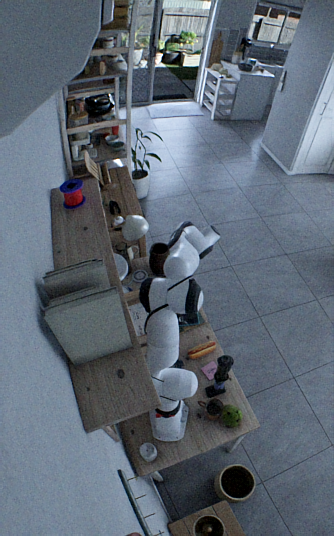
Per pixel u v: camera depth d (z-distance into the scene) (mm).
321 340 2762
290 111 3474
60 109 1375
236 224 3212
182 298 987
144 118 4037
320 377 2578
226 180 3583
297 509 2005
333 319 2917
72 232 929
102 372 745
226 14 3360
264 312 2744
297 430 2301
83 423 668
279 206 3566
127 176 1954
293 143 3673
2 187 397
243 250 3045
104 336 700
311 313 2880
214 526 1356
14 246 453
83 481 482
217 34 3649
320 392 2510
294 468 2150
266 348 2574
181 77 5469
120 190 1863
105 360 763
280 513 1962
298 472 2143
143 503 1074
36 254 632
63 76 210
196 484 1914
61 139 1607
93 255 909
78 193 958
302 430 2311
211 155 3816
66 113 1932
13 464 249
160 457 1285
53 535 263
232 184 3568
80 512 390
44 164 881
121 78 1959
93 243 931
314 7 2367
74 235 926
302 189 3895
